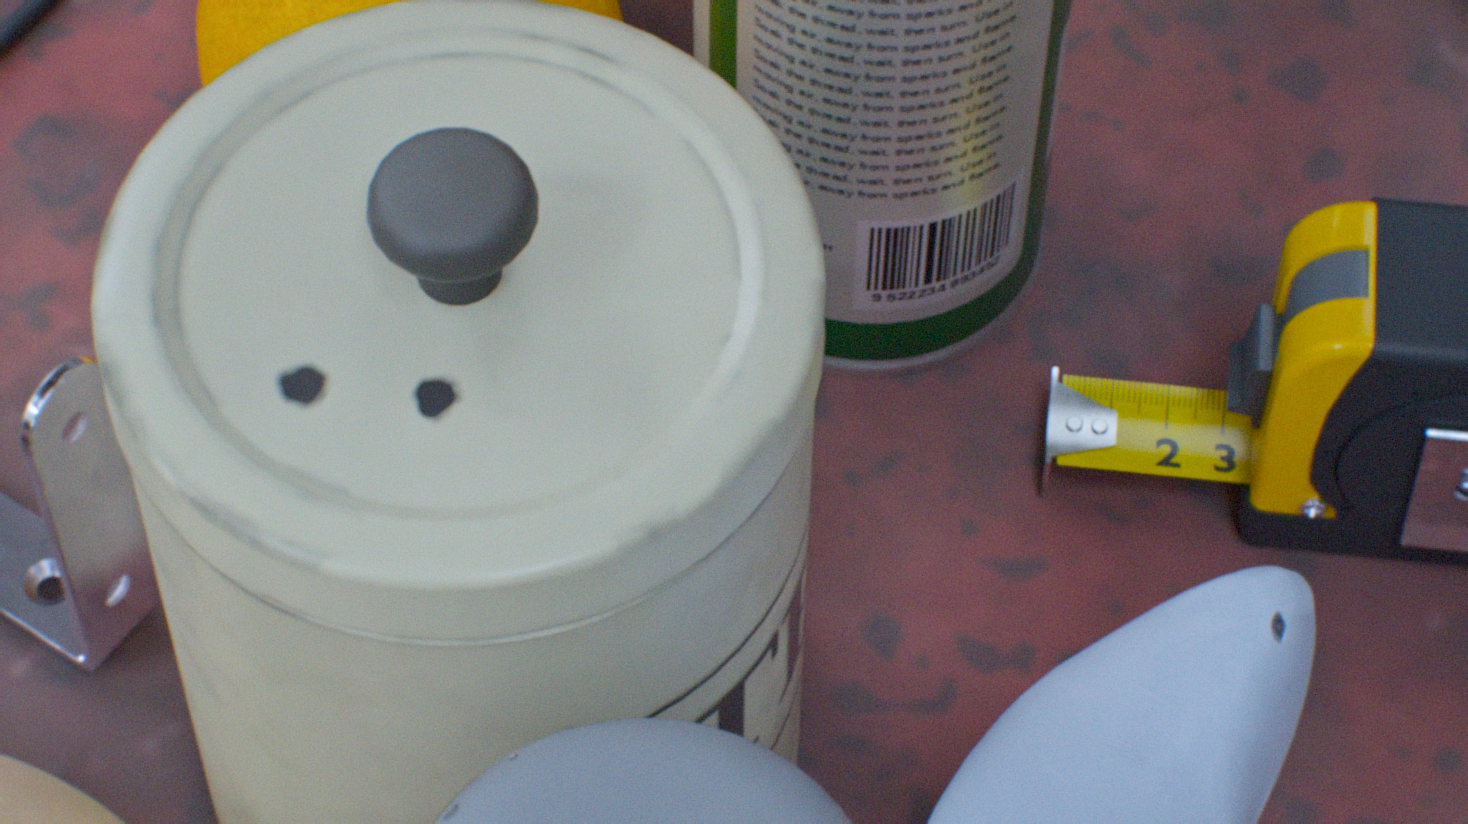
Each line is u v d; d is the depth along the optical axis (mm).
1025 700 548
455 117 503
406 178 472
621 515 466
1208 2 695
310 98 505
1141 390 630
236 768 539
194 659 522
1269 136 676
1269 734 535
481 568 461
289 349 481
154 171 497
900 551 624
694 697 512
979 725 604
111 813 582
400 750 501
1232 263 659
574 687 490
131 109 677
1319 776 599
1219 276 658
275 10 610
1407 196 668
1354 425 588
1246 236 663
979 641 613
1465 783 599
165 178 496
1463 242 582
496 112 504
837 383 643
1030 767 539
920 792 597
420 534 463
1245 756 532
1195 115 679
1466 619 617
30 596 611
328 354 480
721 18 584
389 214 469
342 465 470
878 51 568
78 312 651
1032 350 648
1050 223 664
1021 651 612
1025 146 607
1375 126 678
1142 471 620
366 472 470
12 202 665
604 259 490
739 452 472
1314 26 691
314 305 485
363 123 503
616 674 492
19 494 628
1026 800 538
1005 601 618
